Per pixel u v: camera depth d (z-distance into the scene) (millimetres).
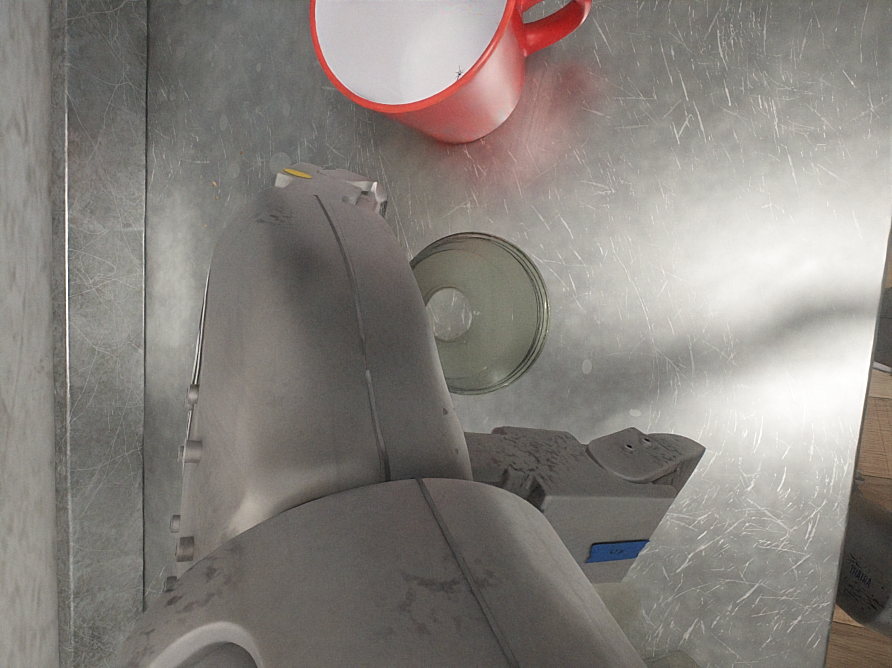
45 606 361
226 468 62
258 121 346
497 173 294
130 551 400
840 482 248
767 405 256
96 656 380
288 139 339
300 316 71
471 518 52
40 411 345
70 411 345
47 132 332
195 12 357
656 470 112
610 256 276
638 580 284
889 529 442
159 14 367
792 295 249
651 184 267
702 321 264
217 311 80
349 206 109
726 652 271
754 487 261
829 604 254
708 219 259
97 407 363
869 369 241
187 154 368
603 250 277
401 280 89
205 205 366
